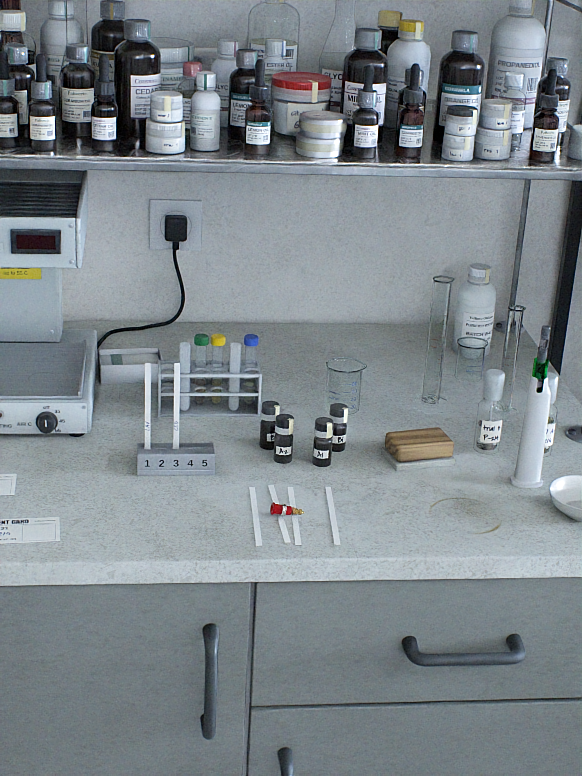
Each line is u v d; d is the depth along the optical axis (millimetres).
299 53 1972
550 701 1591
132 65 1616
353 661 1532
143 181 2028
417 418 1813
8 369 1751
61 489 1575
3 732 1521
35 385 1707
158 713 1533
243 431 1748
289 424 1643
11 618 1457
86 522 1505
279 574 1459
